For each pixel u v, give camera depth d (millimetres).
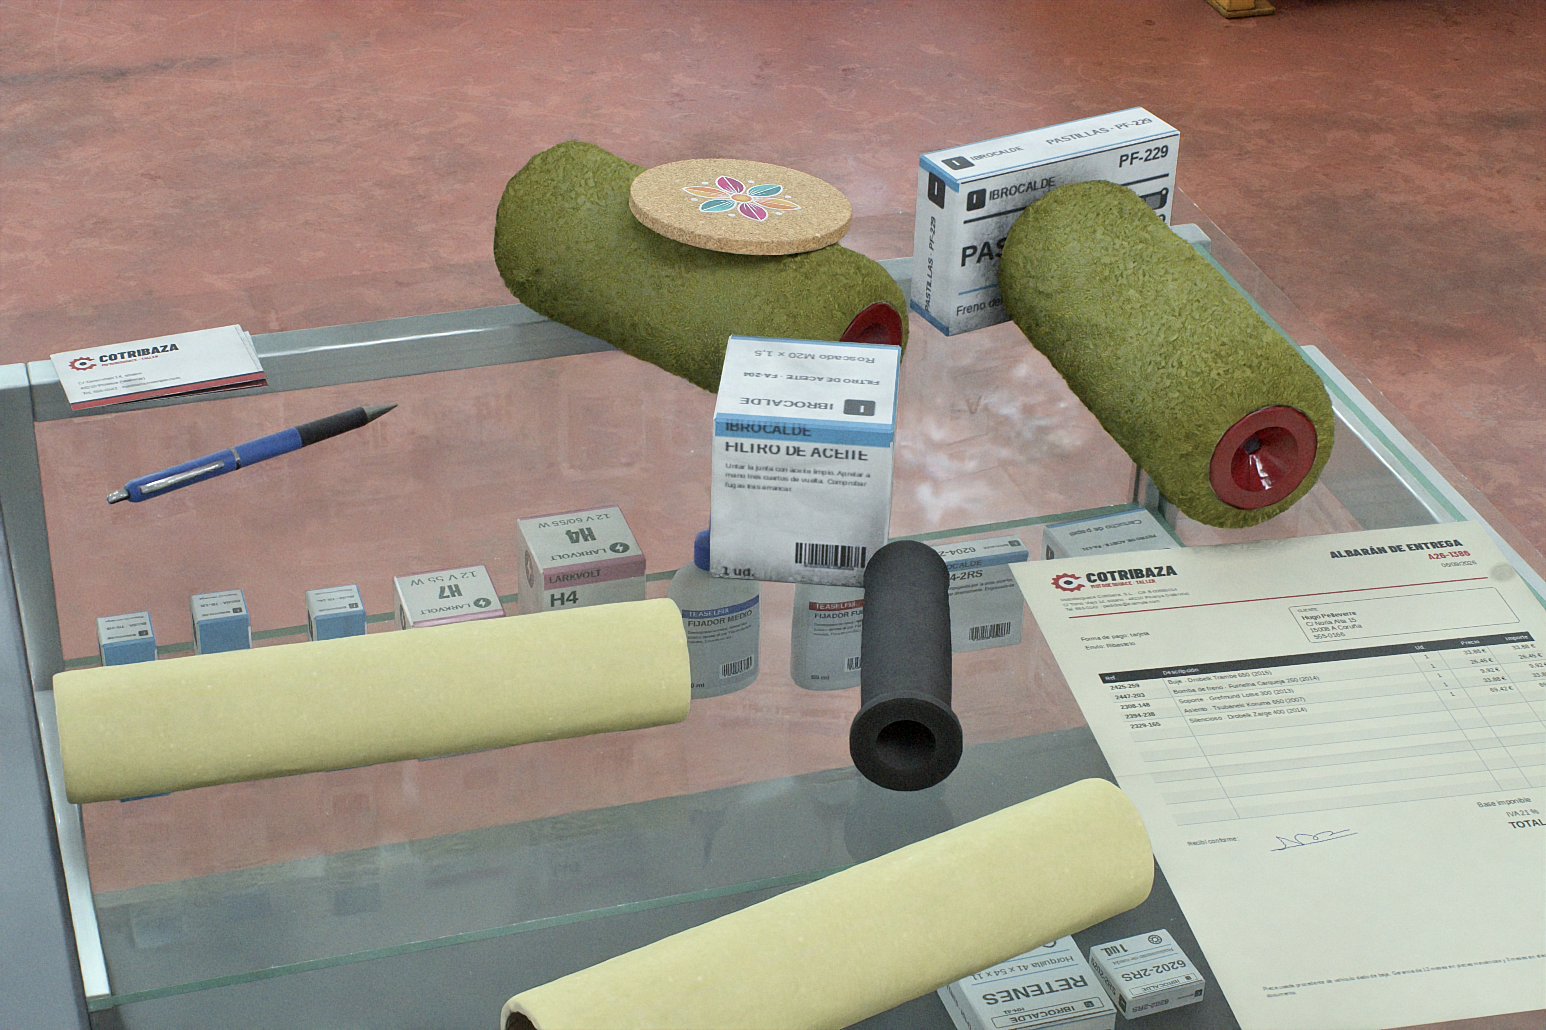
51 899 992
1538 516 3055
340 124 3805
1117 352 1230
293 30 4071
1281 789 1067
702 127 3833
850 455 1140
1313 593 1180
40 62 3948
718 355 1262
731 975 903
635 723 1068
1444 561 1203
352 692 1032
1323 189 3729
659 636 1061
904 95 3943
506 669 1046
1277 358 1189
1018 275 1312
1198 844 1037
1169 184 1383
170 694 1019
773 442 1139
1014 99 3943
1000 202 1334
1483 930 1001
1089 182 1319
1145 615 1163
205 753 1021
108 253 3469
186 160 3697
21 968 962
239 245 3498
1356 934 997
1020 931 954
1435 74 4064
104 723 1011
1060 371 1293
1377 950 990
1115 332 1236
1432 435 3195
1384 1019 960
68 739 1007
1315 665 1136
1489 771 1080
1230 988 971
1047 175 1340
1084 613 1163
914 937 932
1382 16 4244
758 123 3849
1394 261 3559
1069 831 967
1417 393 3275
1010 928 951
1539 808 1062
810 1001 913
